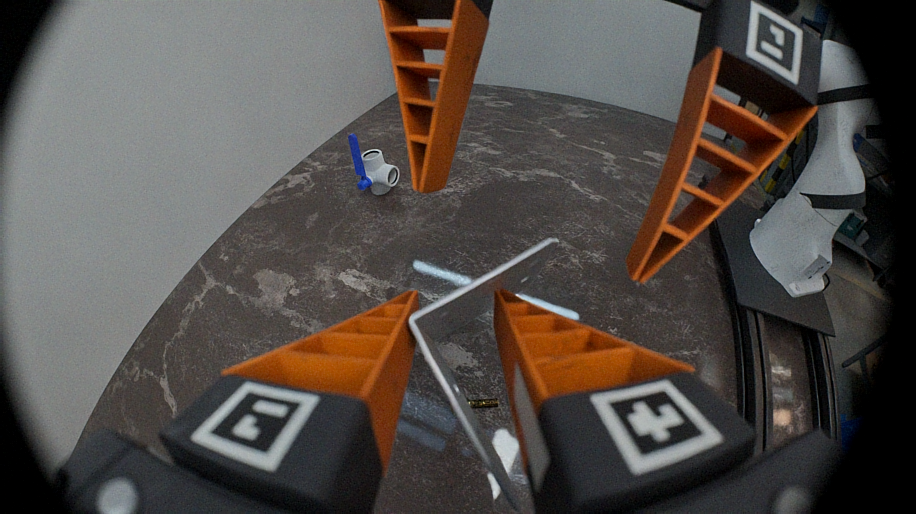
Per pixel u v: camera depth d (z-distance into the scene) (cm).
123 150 29.7
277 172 66.3
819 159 16.7
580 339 7.0
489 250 44.7
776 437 16.3
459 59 8.4
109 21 17.4
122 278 34.1
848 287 81.3
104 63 20.3
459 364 33.3
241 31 42.3
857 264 87.2
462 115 10.3
